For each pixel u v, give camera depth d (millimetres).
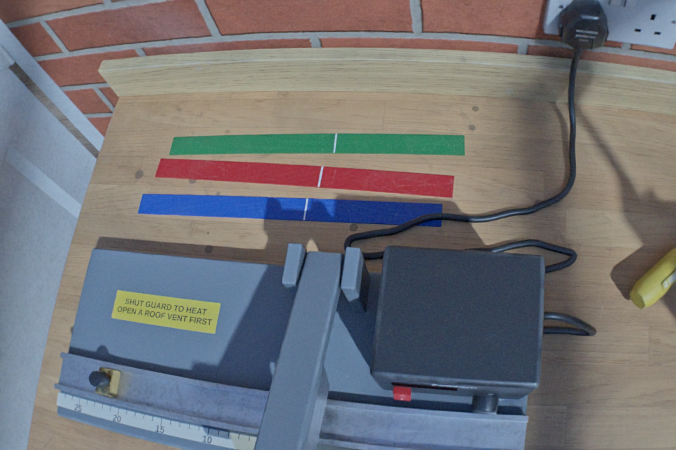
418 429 455
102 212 630
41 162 794
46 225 838
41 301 826
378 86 621
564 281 517
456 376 386
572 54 545
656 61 521
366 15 546
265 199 599
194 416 487
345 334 500
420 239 557
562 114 587
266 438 358
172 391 499
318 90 644
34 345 803
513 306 399
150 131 665
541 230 540
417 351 398
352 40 586
